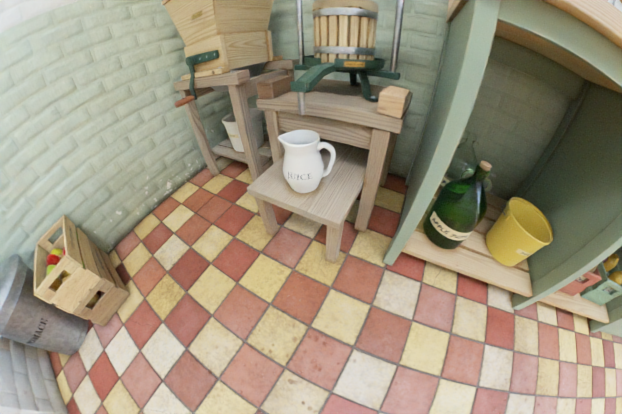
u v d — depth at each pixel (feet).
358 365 1.501
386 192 3.193
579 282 1.014
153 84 2.229
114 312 1.653
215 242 2.564
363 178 2.061
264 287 2.120
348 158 2.343
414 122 2.690
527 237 1.305
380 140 1.636
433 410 1.067
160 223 2.819
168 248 2.468
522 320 1.459
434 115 1.830
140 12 1.400
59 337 0.921
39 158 1.037
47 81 0.803
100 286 1.471
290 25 2.408
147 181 2.796
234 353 1.581
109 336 1.430
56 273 0.950
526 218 1.658
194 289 2.057
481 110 1.998
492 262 1.734
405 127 2.830
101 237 2.174
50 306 0.947
